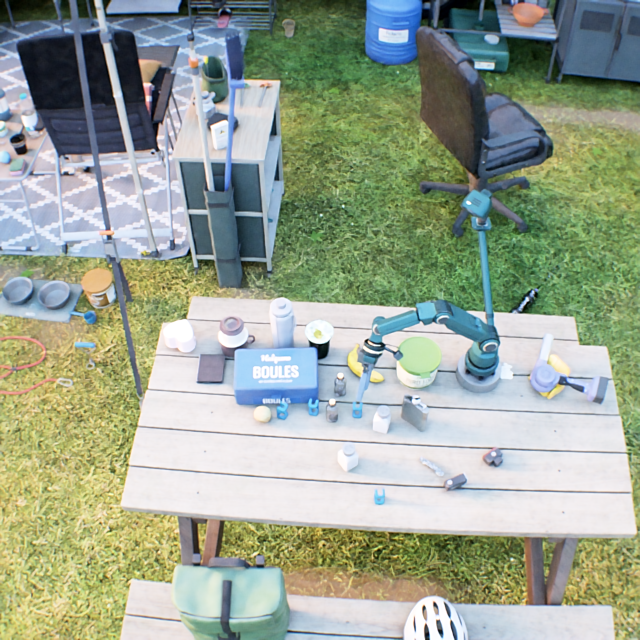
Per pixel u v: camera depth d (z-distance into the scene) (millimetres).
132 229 4044
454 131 3553
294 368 2466
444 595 2807
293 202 4145
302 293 3747
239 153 3287
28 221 4106
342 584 2844
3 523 2990
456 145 3582
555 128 4590
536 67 4977
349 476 2325
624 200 4181
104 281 3636
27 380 3435
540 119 4632
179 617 2336
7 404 3359
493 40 4857
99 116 3457
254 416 2423
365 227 4039
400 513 2245
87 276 3658
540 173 4317
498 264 3869
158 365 2590
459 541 2939
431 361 2452
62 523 2992
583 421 2432
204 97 3380
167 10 5148
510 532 2203
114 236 3910
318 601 2372
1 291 3778
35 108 3379
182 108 4726
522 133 3466
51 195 4236
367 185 4247
